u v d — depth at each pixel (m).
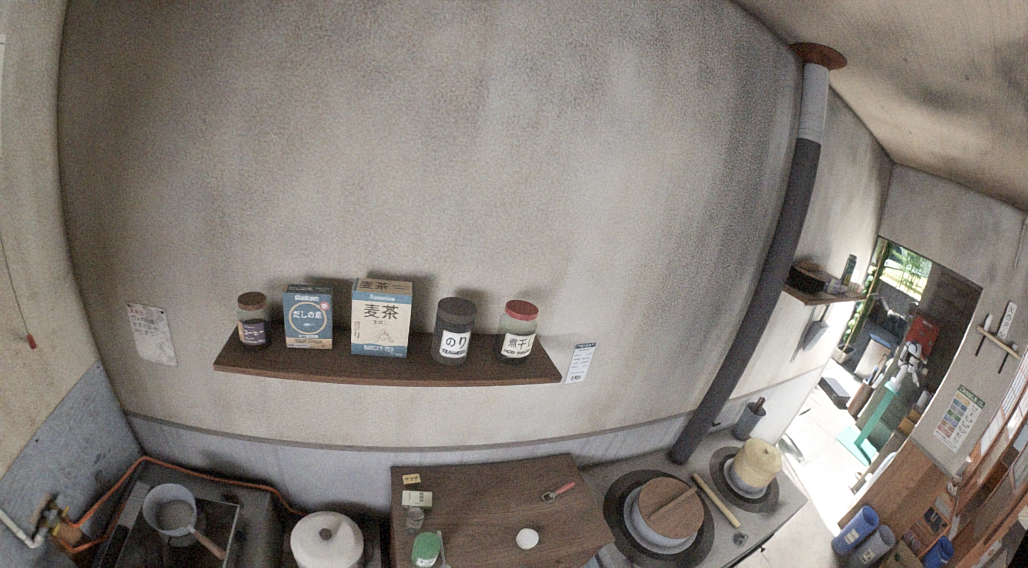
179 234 0.764
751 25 0.733
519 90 0.757
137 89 0.622
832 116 0.890
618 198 0.884
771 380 1.436
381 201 0.809
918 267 3.821
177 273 0.797
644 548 0.897
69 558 0.423
